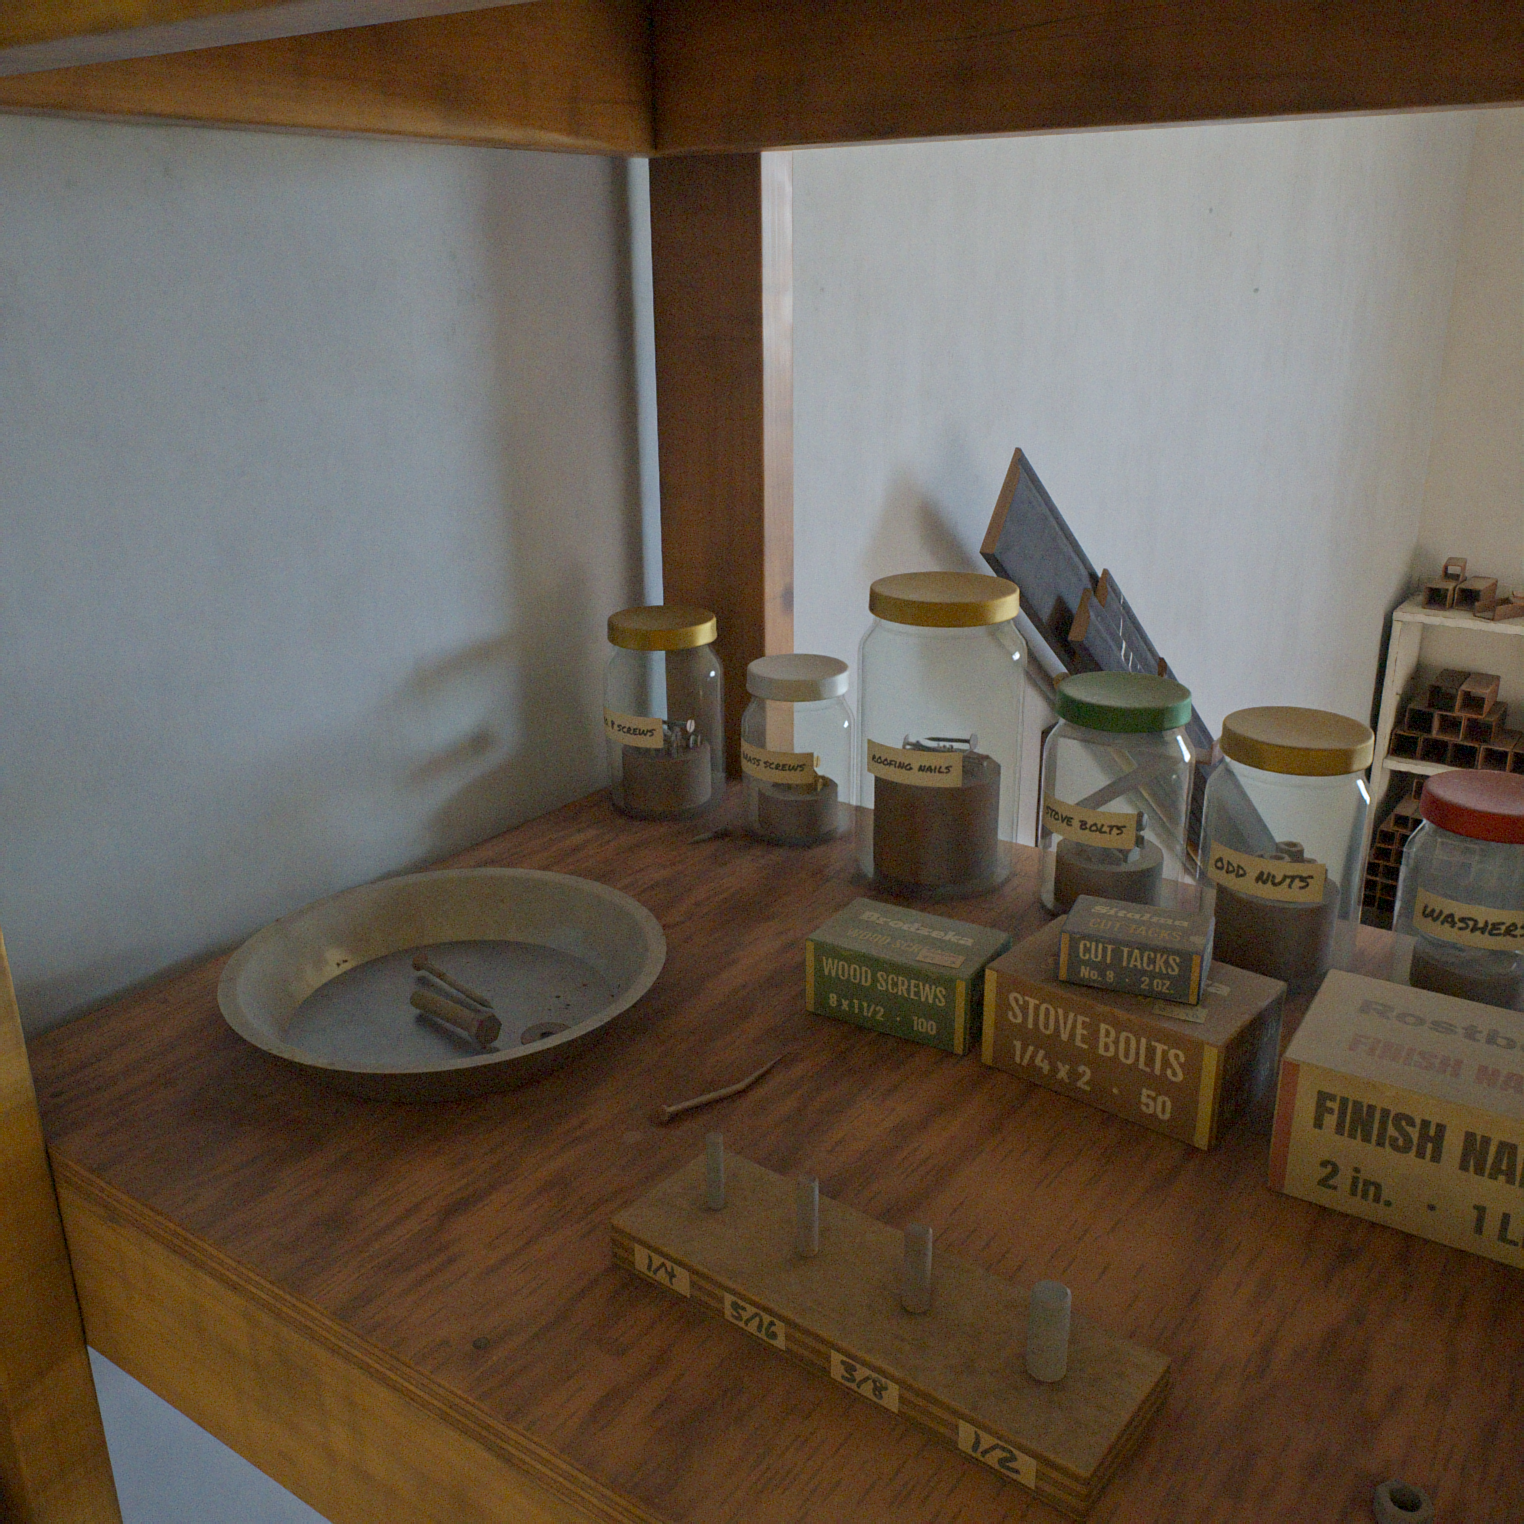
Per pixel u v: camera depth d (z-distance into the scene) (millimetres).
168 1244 565
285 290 746
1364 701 3077
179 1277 568
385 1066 599
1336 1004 584
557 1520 457
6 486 648
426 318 824
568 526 953
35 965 702
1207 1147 589
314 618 799
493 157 843
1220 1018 594
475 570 892
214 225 707
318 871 835
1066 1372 450
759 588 963
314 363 768
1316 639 2640
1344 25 640
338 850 844
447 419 851
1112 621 1516
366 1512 531
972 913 805
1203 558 2031
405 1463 504
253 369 739
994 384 1413
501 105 766
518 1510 469
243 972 681
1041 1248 535
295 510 776
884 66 770
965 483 1402
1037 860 874
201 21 367
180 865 758
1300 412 2286
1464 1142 518
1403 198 2560
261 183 723
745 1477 436
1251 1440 448
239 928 797
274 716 789
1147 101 697
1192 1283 516
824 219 1126
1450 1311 501
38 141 632
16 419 646
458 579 882
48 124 634
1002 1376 449
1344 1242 536
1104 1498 428
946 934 691
